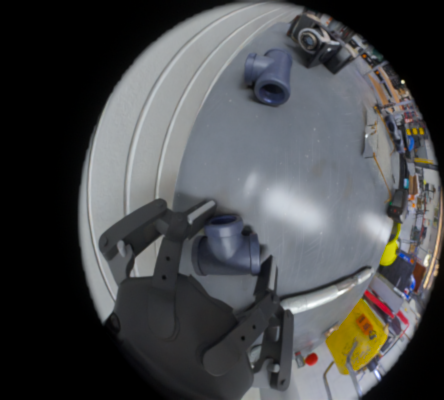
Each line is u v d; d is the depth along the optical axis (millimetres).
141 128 82
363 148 114
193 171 103
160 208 53
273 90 85
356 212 135
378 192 136
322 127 104
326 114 100
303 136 106
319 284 155
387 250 508
